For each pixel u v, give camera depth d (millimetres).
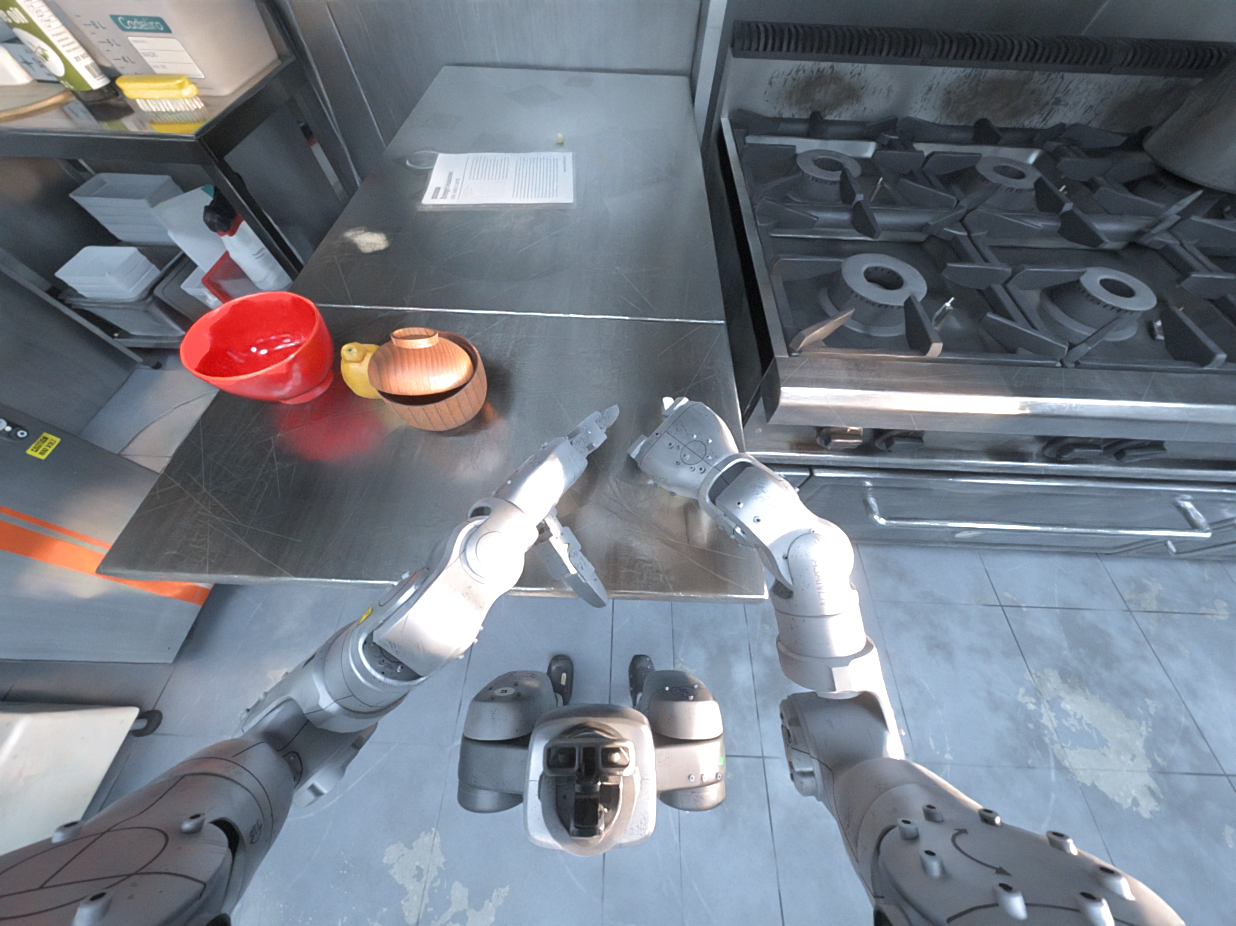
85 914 97
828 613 263
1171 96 874
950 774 999
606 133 931
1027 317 608
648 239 721
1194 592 1243
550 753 386
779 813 953
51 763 795
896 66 846
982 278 637
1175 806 977
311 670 237
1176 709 1082
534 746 391
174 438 1439
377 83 1177
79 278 1249
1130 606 1217
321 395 526
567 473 318
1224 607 1222
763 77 869
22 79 930
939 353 540
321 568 414
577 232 727
